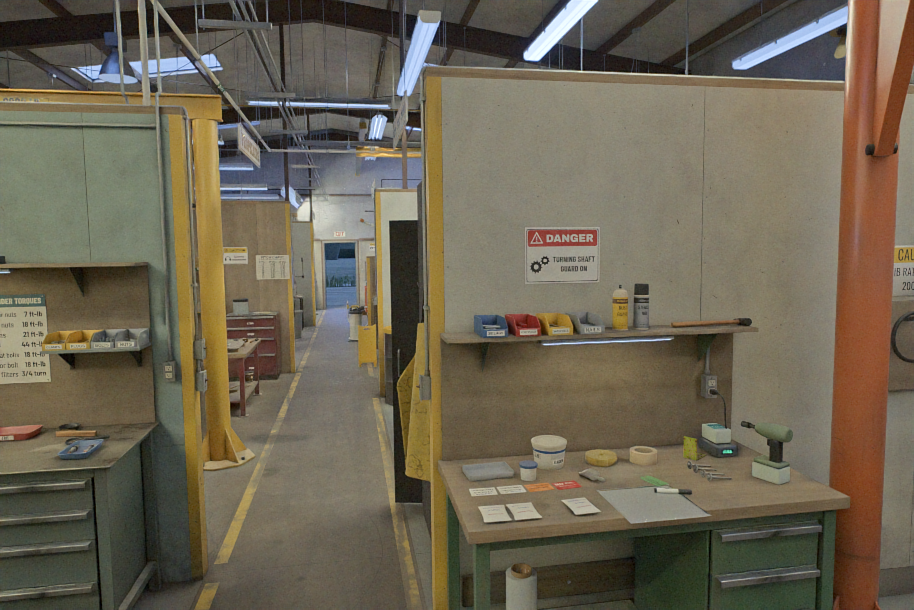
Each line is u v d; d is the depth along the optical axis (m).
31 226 3.190
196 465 3.428
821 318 3.030
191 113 5.236
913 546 3.234
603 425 2.854
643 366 2.864
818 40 7.444
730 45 9.126
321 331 14.421
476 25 9.843
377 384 8.565
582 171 2.761
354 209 19.908
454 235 2.685
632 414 2.874
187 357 3.374
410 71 6.494
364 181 19.892
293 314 9.470
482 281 2.723
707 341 2.823
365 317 17.397
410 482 4.466
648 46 9.816
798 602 2.334
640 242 2.836
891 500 3.187
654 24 8.978
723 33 8.654
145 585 3.170
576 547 2.904
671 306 2.888
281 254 9.298
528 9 9.008
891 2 2.319
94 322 3.260
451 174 2.662
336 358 10.714
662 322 2.887
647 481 2.462
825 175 2.971
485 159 2.682
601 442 2.859
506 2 8.867
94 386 3.285
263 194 18.437
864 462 2.611
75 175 3.206
